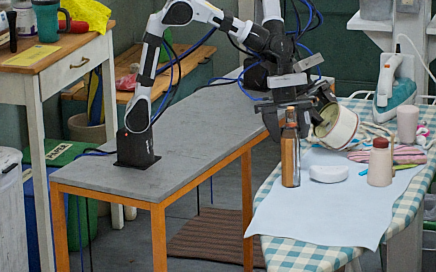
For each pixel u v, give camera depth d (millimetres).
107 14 4416
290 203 2592
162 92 4778
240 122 3042
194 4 2631
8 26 4031
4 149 3778
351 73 5465
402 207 2556
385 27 3394
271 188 2676
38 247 4073
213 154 2824
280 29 2928
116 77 4959
